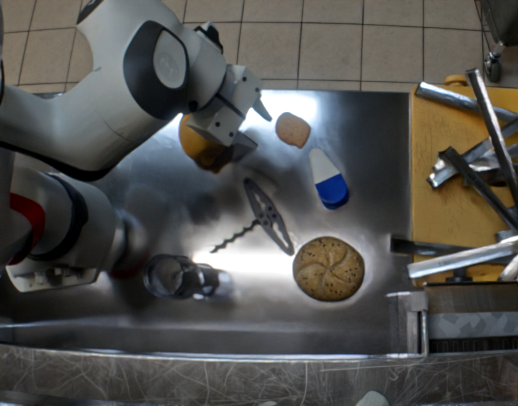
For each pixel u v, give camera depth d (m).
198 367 0.555
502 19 1.707
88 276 0.804
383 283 0.916
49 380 0.512
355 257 0.873
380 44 1.881
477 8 1.851
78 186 0.779
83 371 0.524
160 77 0.511
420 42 1.912
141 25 0.524
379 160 0.946
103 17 0.501
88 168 0.538
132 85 0.489
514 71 1.967
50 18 1.644
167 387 0.544
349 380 0.587
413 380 0.601
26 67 1.603
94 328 0.802
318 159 0.907
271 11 1.820
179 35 0.586
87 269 0.805
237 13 1.794
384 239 0.928
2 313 0.764
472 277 0.871
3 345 0.505
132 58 0.492
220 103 0.660
